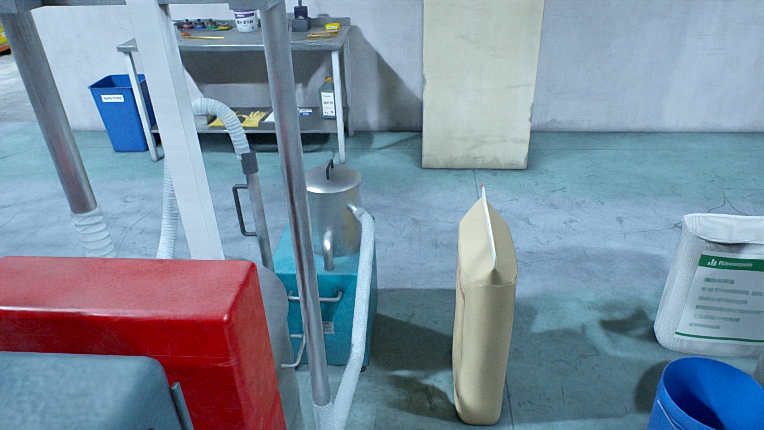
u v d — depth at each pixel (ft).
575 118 13.974
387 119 14.364
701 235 6.406
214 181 12.170
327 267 6.310
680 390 5.912
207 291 2.136
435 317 8.025
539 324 7.834
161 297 2.111
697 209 10.530
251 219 10.661
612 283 8.609
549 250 9.455
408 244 9.739
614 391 6.746
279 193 11.583
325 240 6.225
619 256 9.242
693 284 6.737
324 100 12.965
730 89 13.312
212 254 3.001
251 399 2.275
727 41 12.751
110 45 13.890
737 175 11.731
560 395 6.714
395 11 12.954
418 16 12.974
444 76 11.301
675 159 12.513
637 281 8.636
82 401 1.551
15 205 11.435
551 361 7.207
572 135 13.921
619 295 8.348
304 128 12.694
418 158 12.948
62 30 13.782
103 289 2.165
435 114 11.739
